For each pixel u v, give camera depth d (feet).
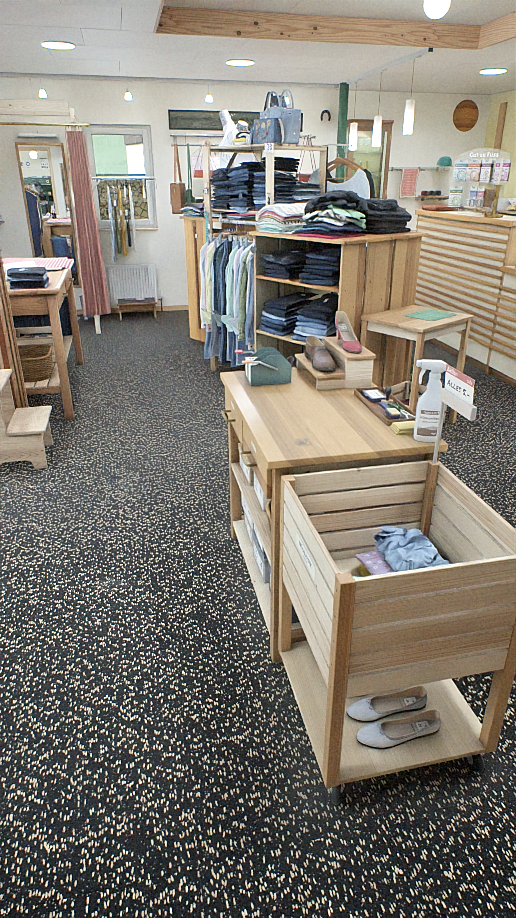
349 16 14.183
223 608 7.674
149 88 21.054
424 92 23.118
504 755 5.740
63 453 11.919
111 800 5.318
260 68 18.125
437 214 18.258
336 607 4.297
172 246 23.449
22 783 5.464
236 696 6.381
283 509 5.690
